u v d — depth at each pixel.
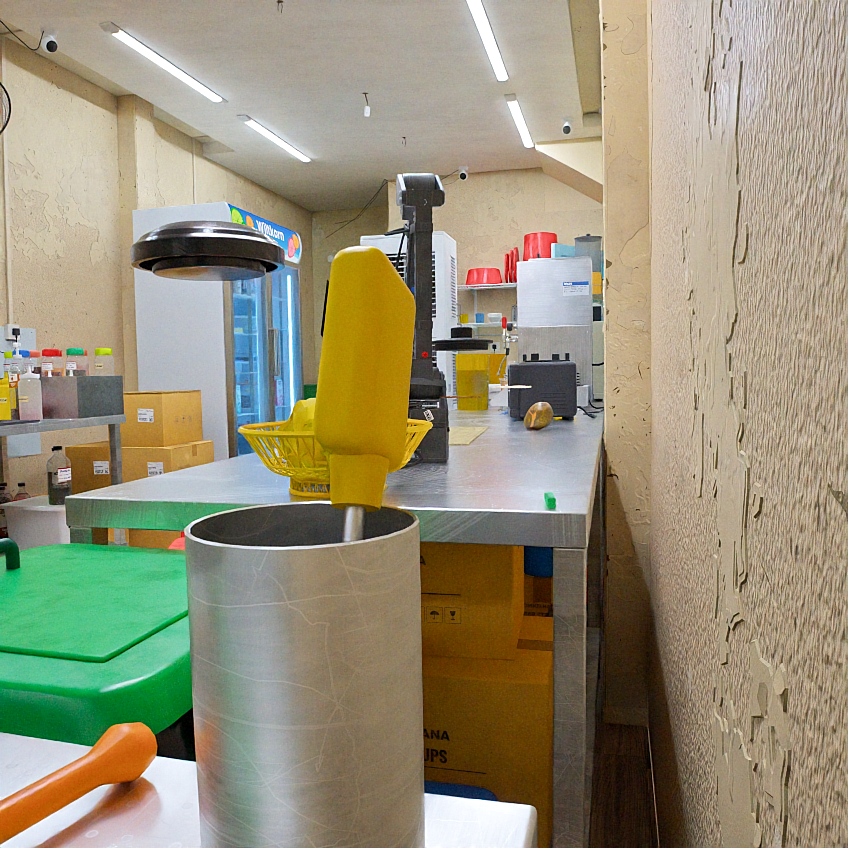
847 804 0.311
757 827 0.493
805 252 0.389
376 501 0.235
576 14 3.896
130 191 4.920
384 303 0.240
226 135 5.493
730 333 0.630
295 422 1.061
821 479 0.361
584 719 0.925
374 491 0.234
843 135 0.320
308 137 5.594
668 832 1.255
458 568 1.240
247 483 1.199
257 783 0.189
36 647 0.623
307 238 8.067
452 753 1.183
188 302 4.756
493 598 1.232
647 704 1.989
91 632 0.661
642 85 1.888
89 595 0.775
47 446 4.312
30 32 3.720
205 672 0.196
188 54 4.069
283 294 5.757
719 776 0.673
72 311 4.518
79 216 4.568
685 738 1.002
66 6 3.471
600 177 5.698
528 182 6.567
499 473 1.266
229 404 4.733
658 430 1.633
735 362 0.616
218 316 4.709
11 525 3.393
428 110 5.063
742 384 0.571
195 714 0.205
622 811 1.609
